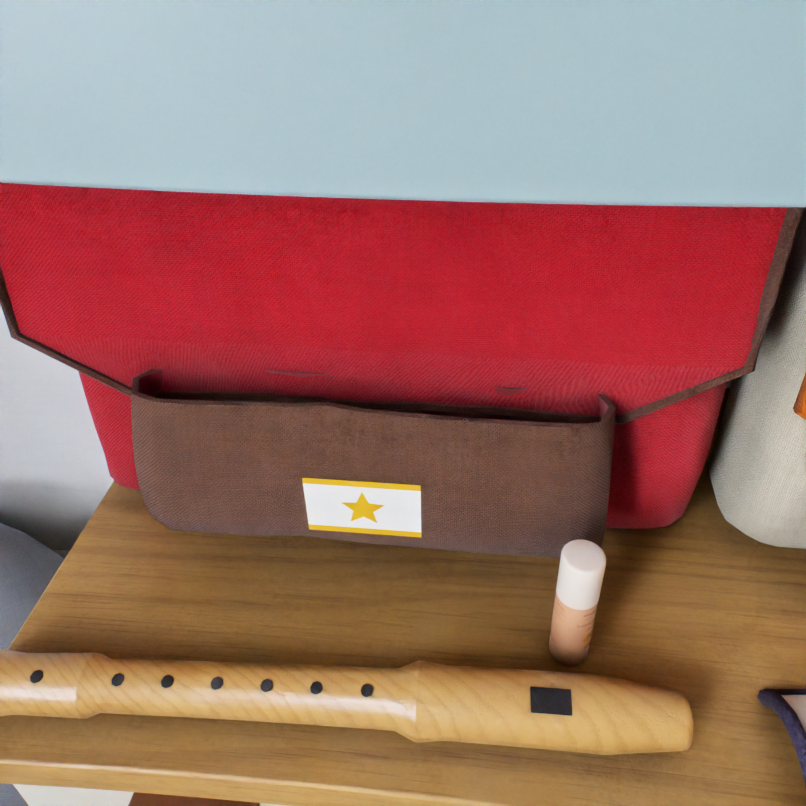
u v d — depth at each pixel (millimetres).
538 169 130
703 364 332
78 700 336
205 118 132
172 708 335
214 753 338
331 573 413
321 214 315
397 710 325
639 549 423
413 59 122
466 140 129
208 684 335
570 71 121
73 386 610
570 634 352
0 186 324
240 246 327
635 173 129
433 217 307
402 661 370
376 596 400
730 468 413
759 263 305
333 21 120
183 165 137
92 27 125
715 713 348
